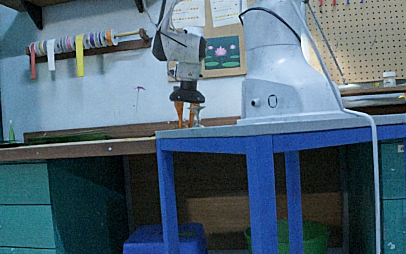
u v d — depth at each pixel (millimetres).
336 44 1640
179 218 1825
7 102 2034
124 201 1860
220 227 1785
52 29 1956
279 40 677
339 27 1634
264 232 489
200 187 1797
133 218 1876
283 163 1711
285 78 634
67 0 1903
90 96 1922
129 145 1140
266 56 680
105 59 1897
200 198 1799
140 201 1864
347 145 1594
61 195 1329
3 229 1312
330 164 1668
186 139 679
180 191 1819
